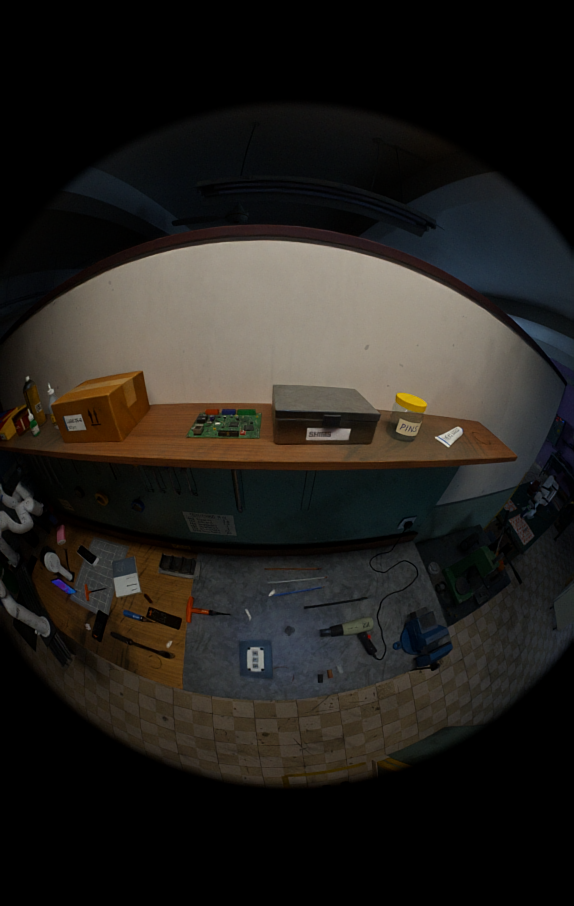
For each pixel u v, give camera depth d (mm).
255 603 751
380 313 430
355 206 588
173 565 804
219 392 523
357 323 446
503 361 486
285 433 382
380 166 420
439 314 421
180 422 440
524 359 469
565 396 2074
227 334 443
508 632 688
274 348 473
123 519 784
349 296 408
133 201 522
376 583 842
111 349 408
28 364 323
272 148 359
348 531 899
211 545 905
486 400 581
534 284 730
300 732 442
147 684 567
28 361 317
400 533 1023
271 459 357
